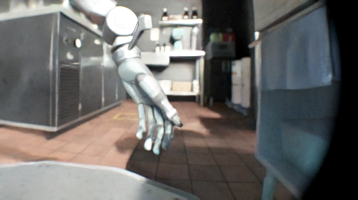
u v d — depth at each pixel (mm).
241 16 2899
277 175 441
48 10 1140
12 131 1279
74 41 1312
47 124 1134
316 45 259
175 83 3018
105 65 1968
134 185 270
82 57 1457
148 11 3637
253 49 1493
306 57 287
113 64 2238
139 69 367
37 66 1152
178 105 2933
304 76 289
